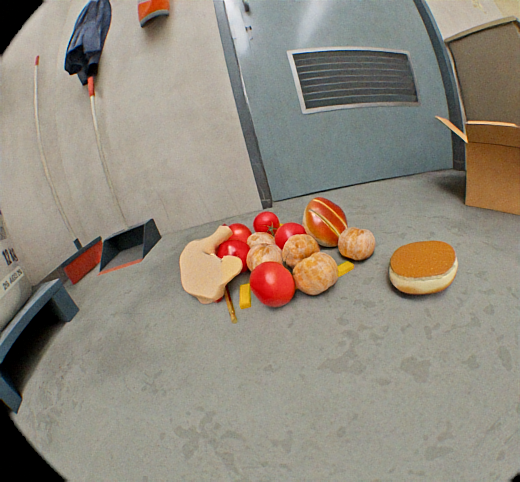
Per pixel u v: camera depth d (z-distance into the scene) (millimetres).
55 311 278
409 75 657
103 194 705
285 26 544
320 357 198
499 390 75
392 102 697
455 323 175
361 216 531
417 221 430
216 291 309
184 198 760
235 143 694
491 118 495
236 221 736
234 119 658
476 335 146
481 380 98
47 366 140
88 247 629
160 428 118
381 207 559
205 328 272
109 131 596
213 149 695
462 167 770
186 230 789
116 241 732
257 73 633
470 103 578
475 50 364
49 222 514
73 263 524
